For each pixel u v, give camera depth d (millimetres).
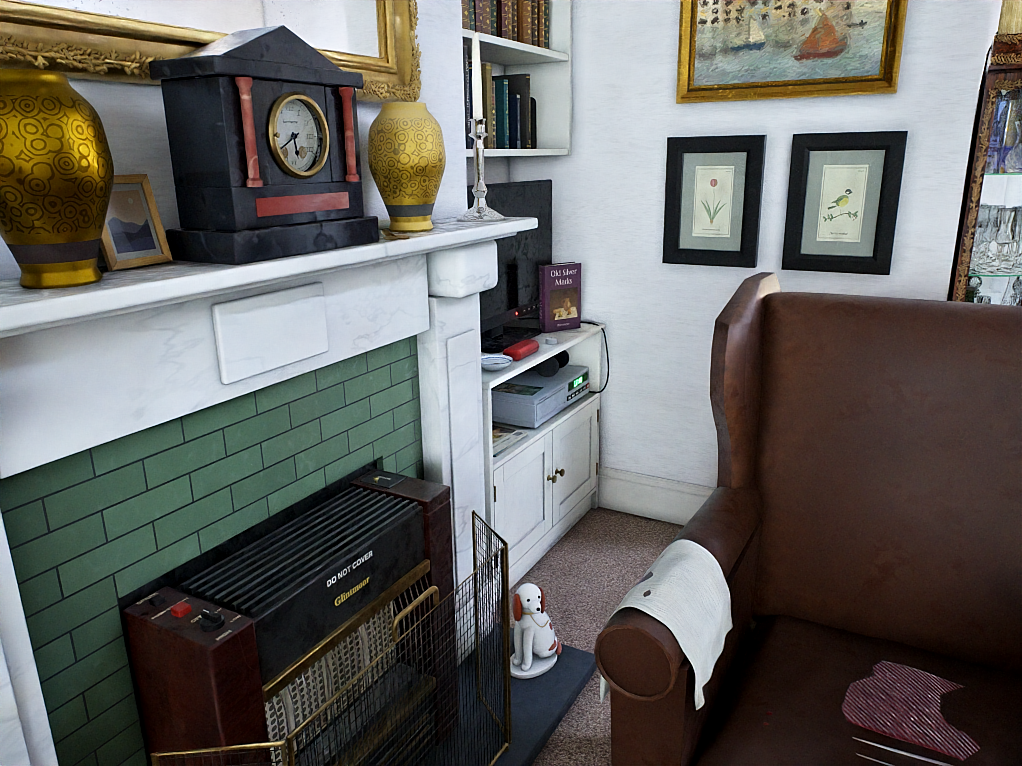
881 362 1357
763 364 1481
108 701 1147
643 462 2788
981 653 1309
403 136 1404
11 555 993
